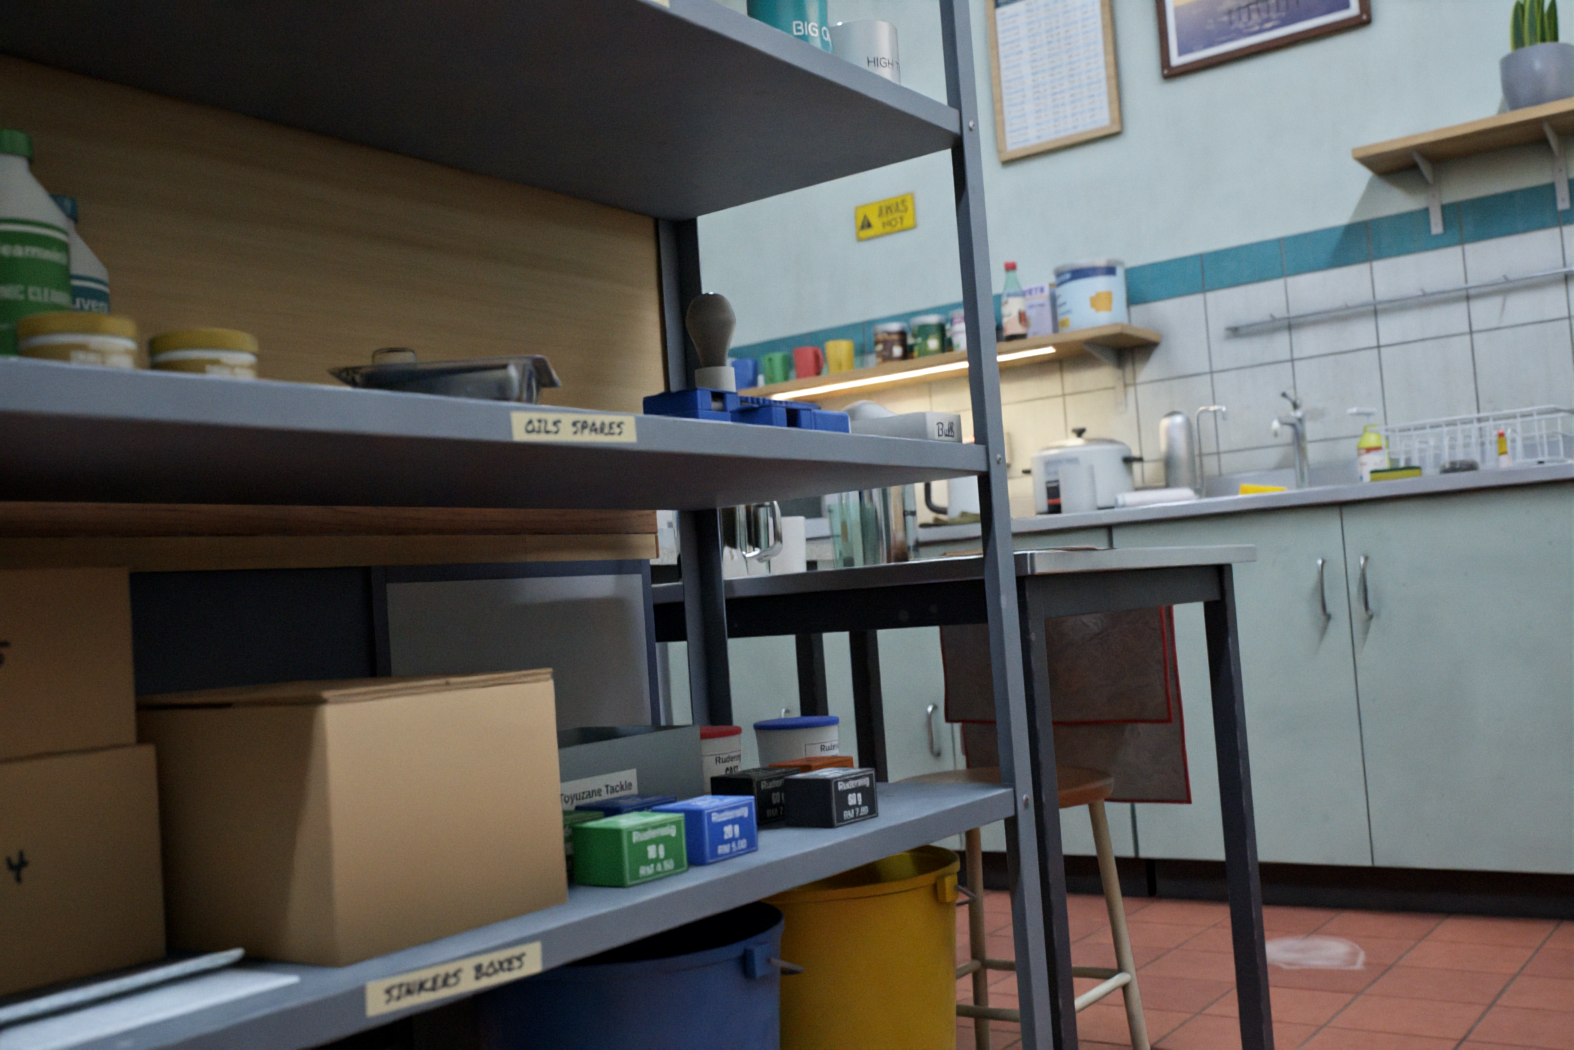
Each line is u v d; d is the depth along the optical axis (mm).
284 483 1172
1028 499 4042
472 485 1299
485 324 1588
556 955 1014
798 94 1415
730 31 1267
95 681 987
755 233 4592
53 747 960
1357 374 3563
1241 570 3187
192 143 1325
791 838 1318
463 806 1021
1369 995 2487
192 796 1019
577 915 1042
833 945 1502
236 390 854
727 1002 1279
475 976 956
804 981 1506
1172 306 3826
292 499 1307
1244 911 2142
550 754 1090
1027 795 1560
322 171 1436
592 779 1372
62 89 1233
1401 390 3506
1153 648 2303
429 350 1523
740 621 1903
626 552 1817
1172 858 3349
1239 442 3727
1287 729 3132
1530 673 2865
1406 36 3498
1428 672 2971
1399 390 3509
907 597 1761
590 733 1591
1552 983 2479
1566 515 2829
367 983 890
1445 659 2953
